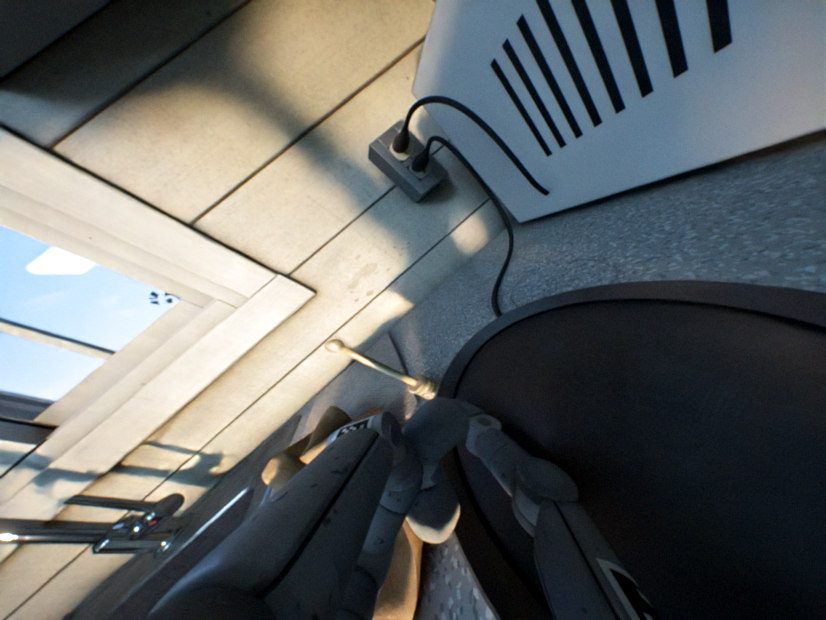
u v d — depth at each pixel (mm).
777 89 115
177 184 268
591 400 90
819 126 117
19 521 248
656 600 50
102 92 229
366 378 288
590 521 54
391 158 300
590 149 191
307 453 136
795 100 114
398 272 394
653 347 90
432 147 351
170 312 330
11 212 253
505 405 114
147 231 260
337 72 285
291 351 373
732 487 55
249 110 269
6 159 212
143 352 334
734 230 119
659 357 86
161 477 365
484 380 136
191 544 271
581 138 187
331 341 137
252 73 261
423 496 70
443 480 77
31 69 212
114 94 232
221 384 352
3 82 209
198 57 243
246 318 319
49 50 212
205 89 252
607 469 72
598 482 71
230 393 361
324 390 366
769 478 53
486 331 169
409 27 296
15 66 206
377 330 414
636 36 125
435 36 181
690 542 53
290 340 367
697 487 58
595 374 96
